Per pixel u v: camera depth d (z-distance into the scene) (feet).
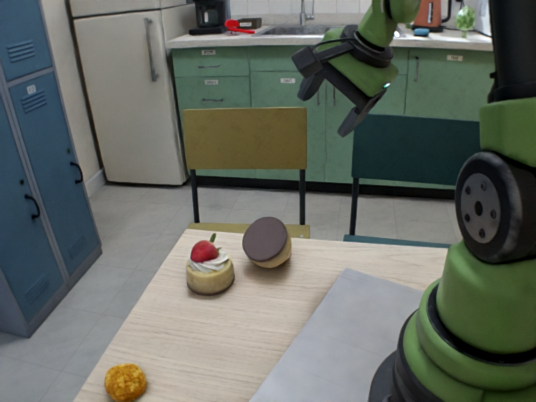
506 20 0.765
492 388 0.904
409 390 1.063
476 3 7.018
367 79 1.542
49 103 5.028
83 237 5.953
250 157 4.088
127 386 1.483
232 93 7.242
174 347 1.749
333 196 7.907
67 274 5.603
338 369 1.562
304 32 7.852
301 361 1.608
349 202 7.676
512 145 0.767
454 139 3.510
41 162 4.974
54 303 5.371
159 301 2.016
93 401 1.497
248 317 1.902
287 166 4.078
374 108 6.853
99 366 1.653
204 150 4.114
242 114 3.958
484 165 0.821
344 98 6.880
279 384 1.515
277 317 1.894
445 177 3.636
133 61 7.201
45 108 4.963
